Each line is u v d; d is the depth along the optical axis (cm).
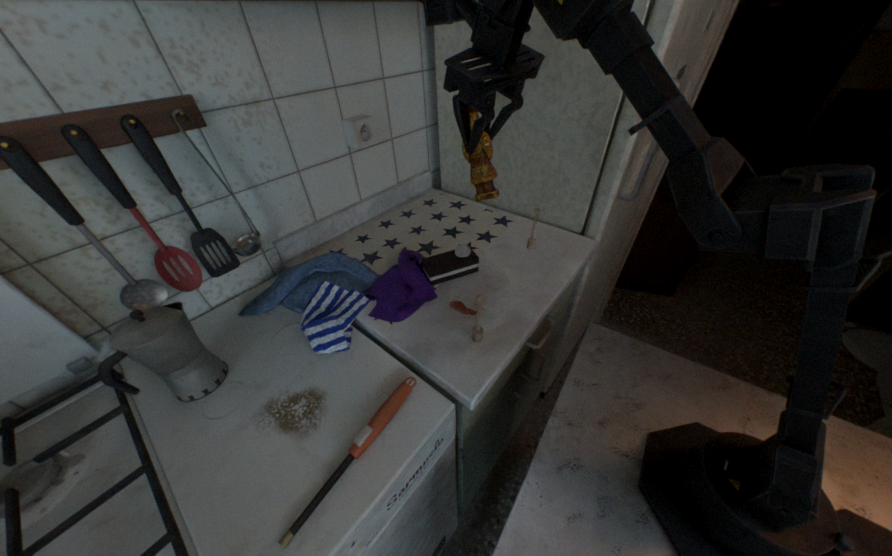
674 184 25.4
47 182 41.8
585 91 65.3
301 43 62.1
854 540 34.1
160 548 34.2
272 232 72.8
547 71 68.0
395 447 43.9
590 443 47.8
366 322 60.0
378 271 71.9
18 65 39.2
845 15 324.4
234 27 53.5
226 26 52.6
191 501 39.8
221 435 46.1
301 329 55.9
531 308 61.1
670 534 38.5
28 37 38.9
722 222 23.2
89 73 43.6
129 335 41.7
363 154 83.6
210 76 53.6
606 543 38.8
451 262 66.7
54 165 44.4
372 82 77.3
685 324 167.3
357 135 75.1
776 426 48.7
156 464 43.9
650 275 182.1
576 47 62.4
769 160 338.0
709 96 420.2
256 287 72.4
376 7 70.8
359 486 40.3
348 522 37.4
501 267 71.5
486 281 67.9
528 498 42.7
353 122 73.0
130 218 52.9
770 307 174.2
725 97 411.0
